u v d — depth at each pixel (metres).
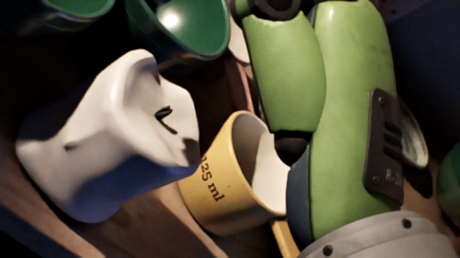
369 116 0.336
